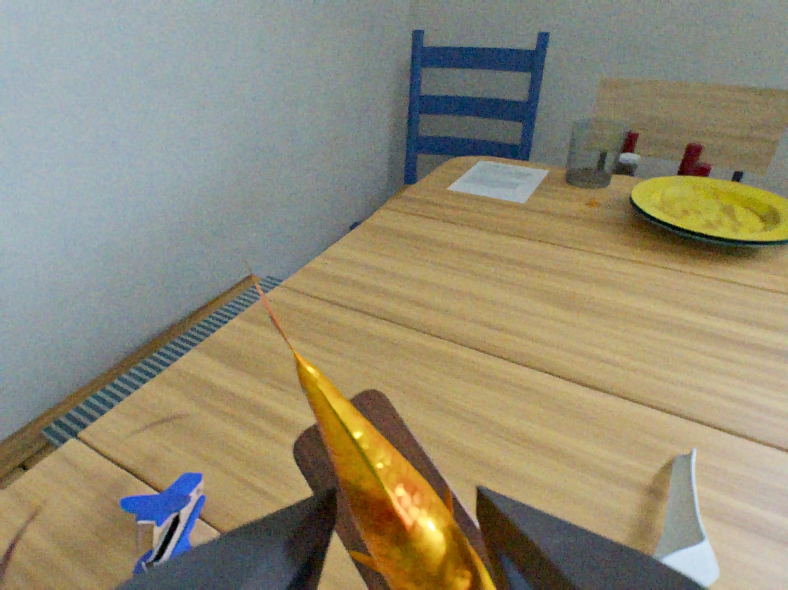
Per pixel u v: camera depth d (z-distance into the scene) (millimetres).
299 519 104
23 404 738
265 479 314
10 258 668
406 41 1468
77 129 701
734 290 487
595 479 309
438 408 362
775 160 1193
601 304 471
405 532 107
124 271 830
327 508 123
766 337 424
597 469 315
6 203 646
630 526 282
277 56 1012
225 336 440
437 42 1451
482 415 356
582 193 711
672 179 678
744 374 386
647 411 356
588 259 545
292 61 1056
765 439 333
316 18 1087
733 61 1134
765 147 975
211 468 321
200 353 421
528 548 91
